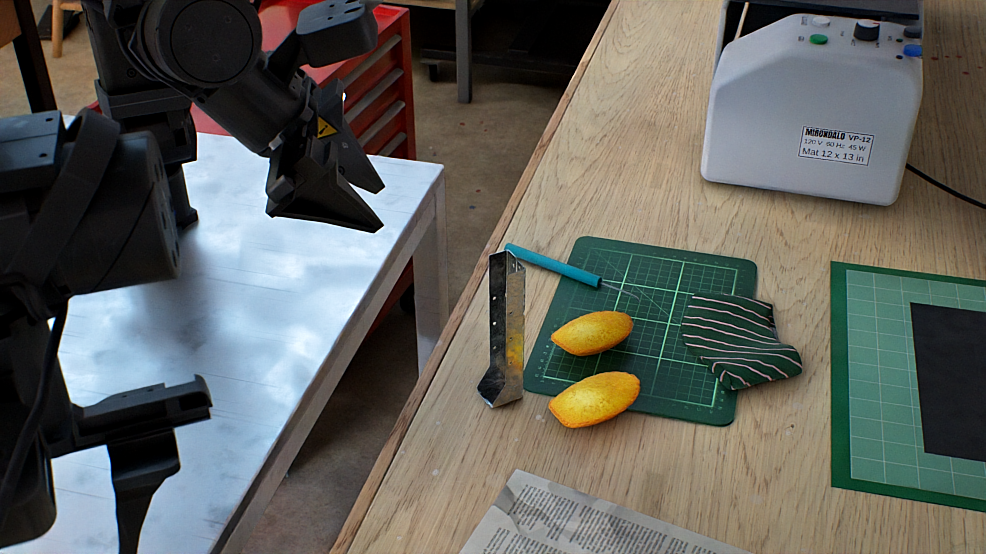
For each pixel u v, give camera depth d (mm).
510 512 822
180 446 832
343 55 723
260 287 995
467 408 915
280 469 857
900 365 955
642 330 993
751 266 1073
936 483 844
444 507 827
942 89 1385
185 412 510
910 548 794
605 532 806
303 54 731
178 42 651
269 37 1988
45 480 426
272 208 744
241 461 819
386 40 1997
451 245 2619
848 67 1078
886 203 1146
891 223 1138
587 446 879
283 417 857
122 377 896
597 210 1161
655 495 836
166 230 453
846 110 1102
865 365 956
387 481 849
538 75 3360
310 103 763
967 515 819
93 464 817
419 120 3129
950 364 955
